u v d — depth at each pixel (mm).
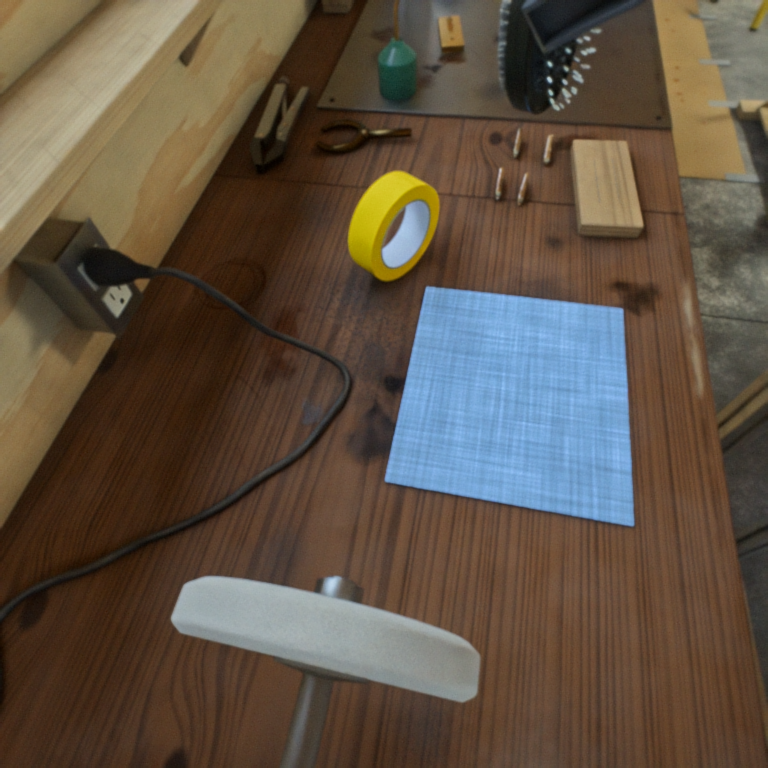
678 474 444
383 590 409
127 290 502
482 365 515
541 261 590
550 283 571
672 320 533
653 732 349
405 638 193
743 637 375
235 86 742
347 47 881
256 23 775
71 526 454
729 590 393
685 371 499
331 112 785
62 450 496
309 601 192
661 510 429
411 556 421
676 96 2294
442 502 444
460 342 532
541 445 464
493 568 412
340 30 927
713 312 1642
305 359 536
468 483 449
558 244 603
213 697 376
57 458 491
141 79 407
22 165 342
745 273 1721
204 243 643
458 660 207
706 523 420
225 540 438
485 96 772
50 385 487
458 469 457
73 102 382
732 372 1520
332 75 834
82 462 487
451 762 347
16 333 442
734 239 1808
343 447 478
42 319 467
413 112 763
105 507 461
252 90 793
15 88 399
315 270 605
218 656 390
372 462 468
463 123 747
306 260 615
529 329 535
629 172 636
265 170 708
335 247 623
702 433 463
